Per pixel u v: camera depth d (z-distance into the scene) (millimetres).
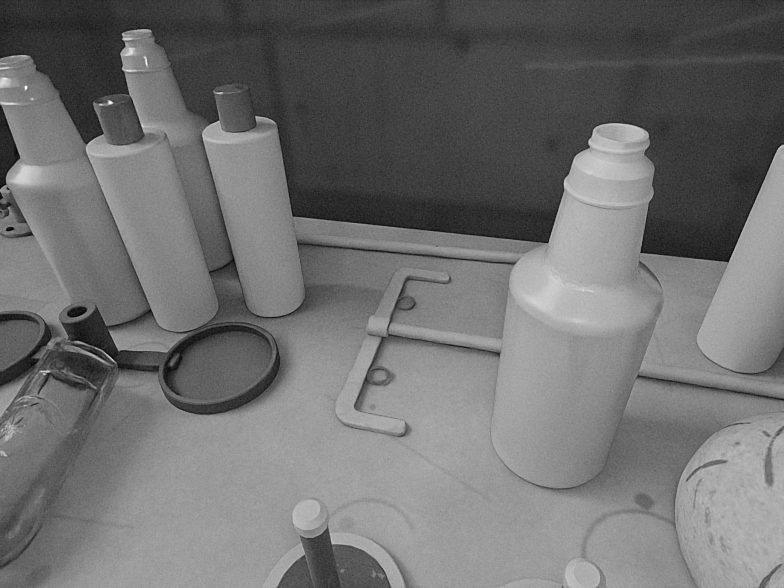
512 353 324
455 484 379
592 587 216
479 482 379
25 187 430
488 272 584
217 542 350
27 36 670
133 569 338
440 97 587
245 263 491
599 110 553
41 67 692
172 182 441
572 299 281
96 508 372
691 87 520
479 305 538
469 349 488
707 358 470
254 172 435
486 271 585
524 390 326
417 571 331
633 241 268
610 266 273
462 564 334
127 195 423
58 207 441
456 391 448
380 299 551
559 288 286
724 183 567
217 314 540
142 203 430
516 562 334
